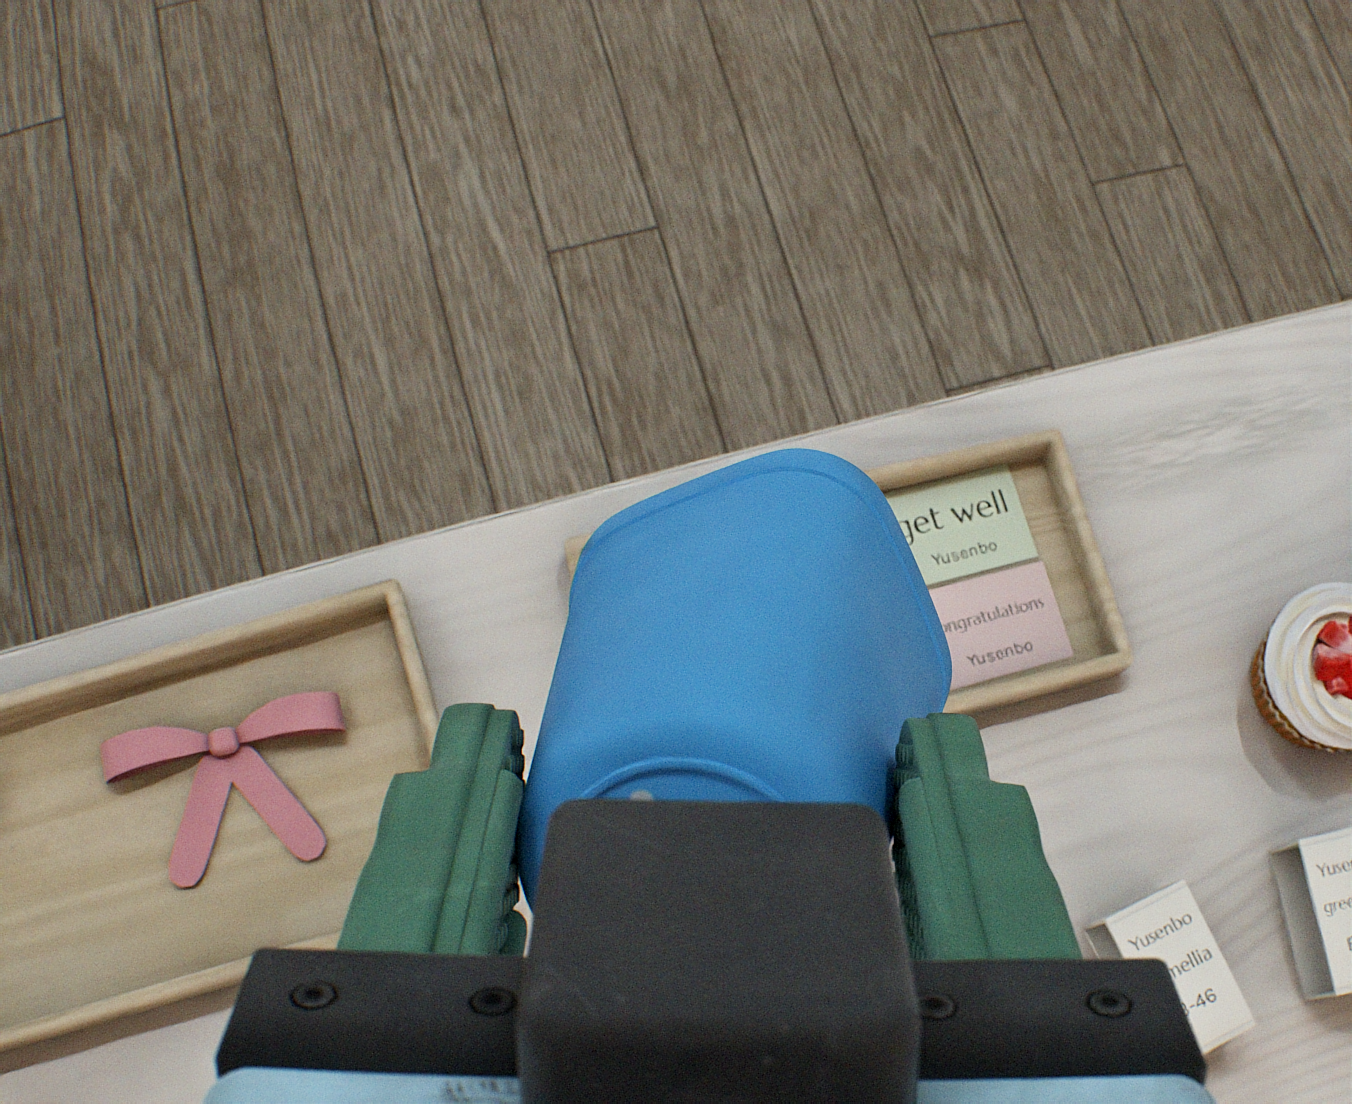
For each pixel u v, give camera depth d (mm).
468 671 650
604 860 151
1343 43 1797
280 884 612
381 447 1502
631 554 298
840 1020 134
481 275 1560
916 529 689
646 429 1548
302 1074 151
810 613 266
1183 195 1709
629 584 284
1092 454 718
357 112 1582
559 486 1521
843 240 1631
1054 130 1704
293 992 163
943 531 691
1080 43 1738
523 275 1567
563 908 143
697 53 1659
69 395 1463
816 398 1584
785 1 1692
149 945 597
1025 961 180
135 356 1483
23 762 605
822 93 1670
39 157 1515
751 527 289
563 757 235
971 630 682
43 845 598
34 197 1504
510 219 1580
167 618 634
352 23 1606
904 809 233
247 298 1516
